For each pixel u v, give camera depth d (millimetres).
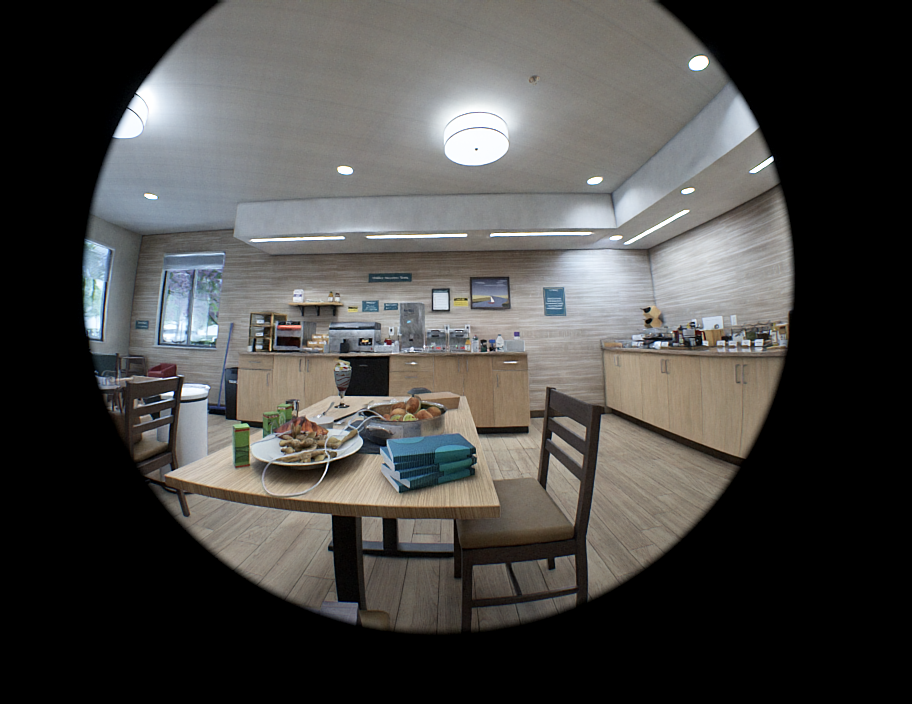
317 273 4405
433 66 1828
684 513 1454
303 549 1363
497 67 1833
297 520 1630
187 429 1819
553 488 2033
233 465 739
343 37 1591
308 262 4439
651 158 2753
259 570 1130
